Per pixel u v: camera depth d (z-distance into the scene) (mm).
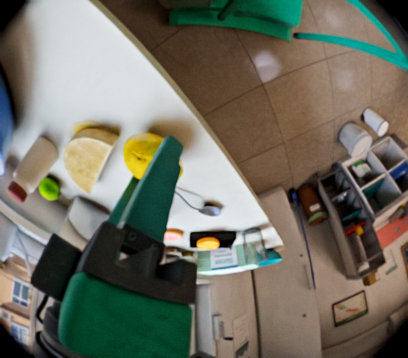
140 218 75
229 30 634
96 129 165
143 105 157
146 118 170
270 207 1656
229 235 425
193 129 186
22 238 211
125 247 62
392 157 1008
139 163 152
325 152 1356
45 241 225
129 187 170
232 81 894
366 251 966
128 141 155
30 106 118
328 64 696
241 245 539
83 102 141
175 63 791
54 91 118
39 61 80
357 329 508
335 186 1662
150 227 77
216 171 243
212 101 1005
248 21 499
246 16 477
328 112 1005
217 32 647
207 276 761
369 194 1168
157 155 116
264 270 1286
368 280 635
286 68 790
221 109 1053
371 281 601
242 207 332
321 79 801
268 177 1635
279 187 1747
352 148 990
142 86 140
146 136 158
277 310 962
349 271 946
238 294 953
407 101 587
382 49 109
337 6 309
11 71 63
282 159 1434
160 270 66
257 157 1411
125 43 102
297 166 1514
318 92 886
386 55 106
